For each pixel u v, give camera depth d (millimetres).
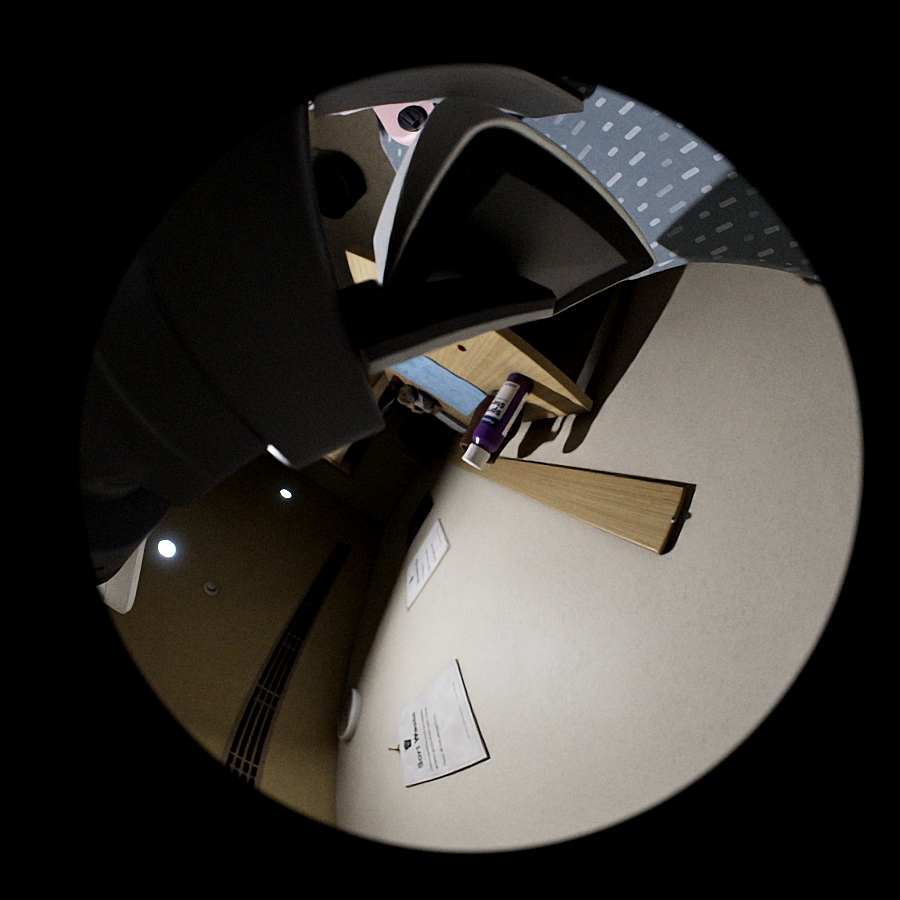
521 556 394
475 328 51
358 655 863
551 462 484
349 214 800
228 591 703
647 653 120
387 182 539
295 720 338
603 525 261
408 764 158
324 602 1282
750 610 55
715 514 136
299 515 2104
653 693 83
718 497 140
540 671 202
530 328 1065
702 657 70
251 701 297
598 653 164
